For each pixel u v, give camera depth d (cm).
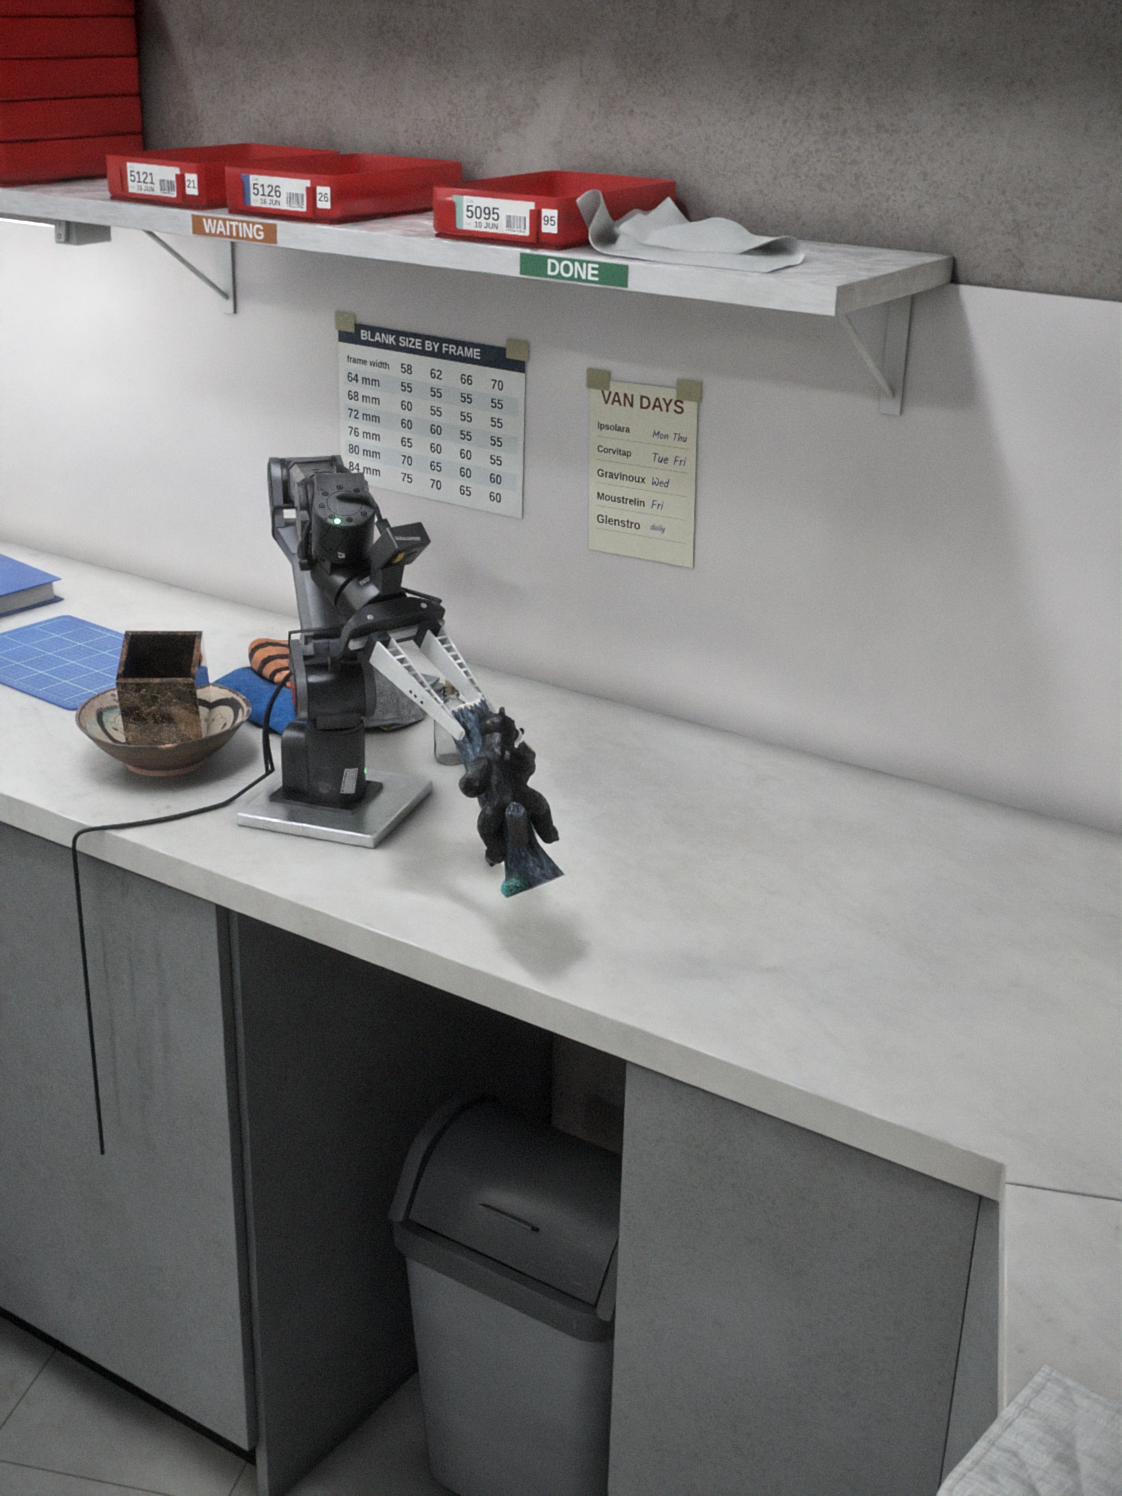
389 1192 226.7
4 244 263.9
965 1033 156.7
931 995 162.5
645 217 189.2
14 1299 236.2
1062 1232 131.7
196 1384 218.0
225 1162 200.2
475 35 208.9
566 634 228.3
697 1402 170.0
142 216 210.1
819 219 192.3
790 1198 155.5
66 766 205.2
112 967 200.5
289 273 235.1
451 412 227.1
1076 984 164.8
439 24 211.2
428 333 225.4
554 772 206.6
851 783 205.5
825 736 211.5
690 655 218.6
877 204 188.2
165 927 192.8
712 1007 159.7
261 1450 218.0
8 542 285.2
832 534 202.5
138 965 197.6
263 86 228.7
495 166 213.0
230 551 257.7
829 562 203.9
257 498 251.3
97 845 191.6
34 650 239.1
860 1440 159.8
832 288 164.5
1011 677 195.8
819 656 208.5
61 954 205.2
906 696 203.8
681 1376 170.1
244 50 228.6
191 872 184.2
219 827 191.4
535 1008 162.7
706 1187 160.6
